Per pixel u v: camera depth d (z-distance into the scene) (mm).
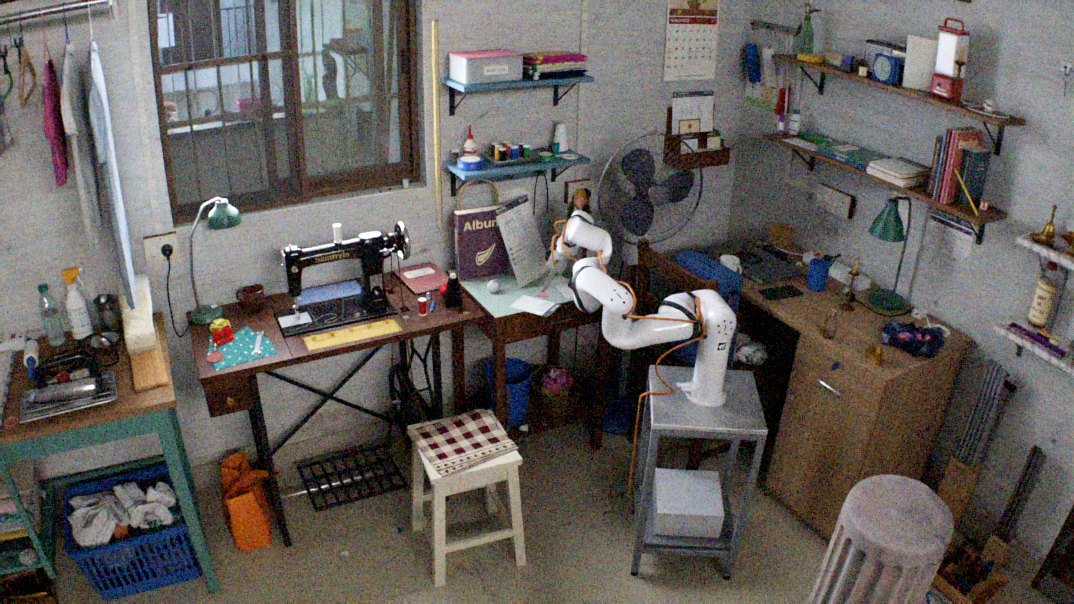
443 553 2323
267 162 2434
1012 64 2003
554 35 2681
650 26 2852
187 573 2291
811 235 3024
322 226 2569
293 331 2311
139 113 2109
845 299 2618
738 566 2445
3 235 2036
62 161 1798
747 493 2215
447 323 2395
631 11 2785
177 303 2423
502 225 2682
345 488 2658
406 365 2859
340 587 2344
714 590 2350
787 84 2912
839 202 2805
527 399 2910
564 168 2937
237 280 2497
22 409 1797
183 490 2071
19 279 2114
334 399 2748
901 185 2319
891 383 2166
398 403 2722
